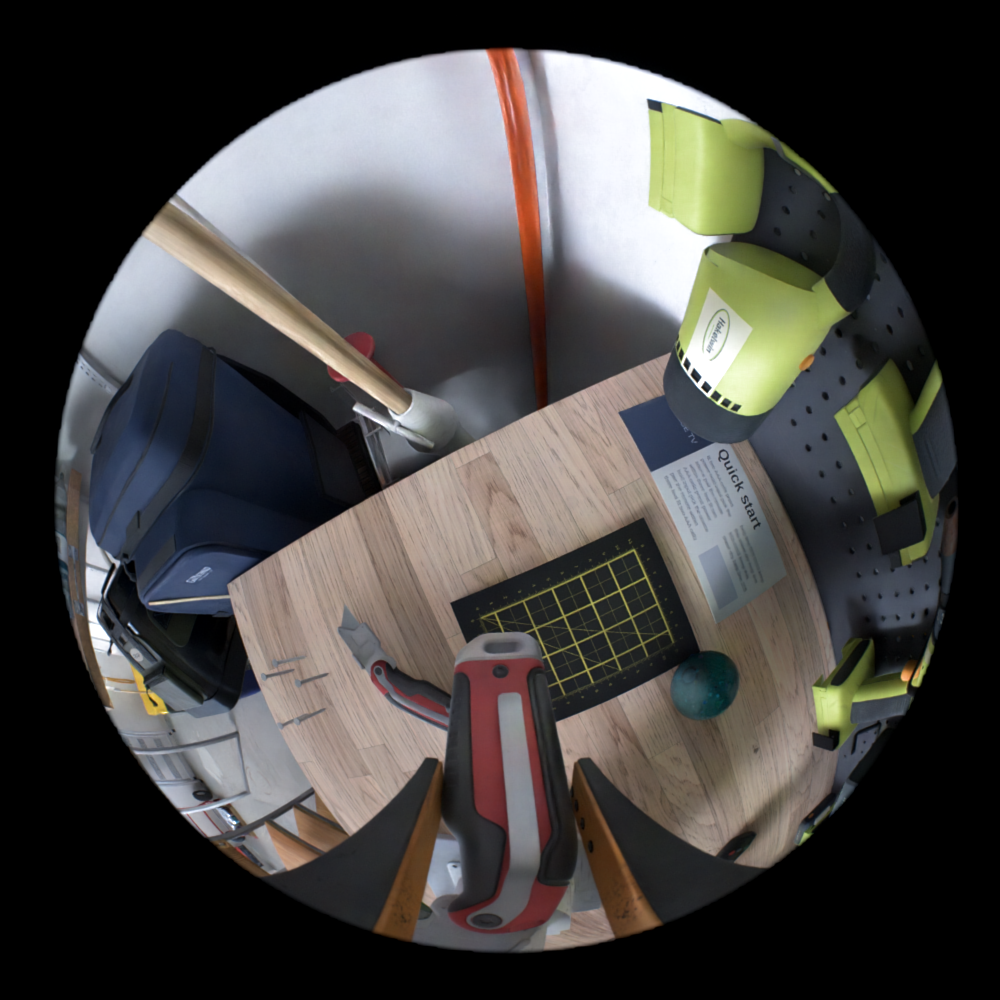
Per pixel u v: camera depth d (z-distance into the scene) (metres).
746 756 0.221
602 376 0.668
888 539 0.089
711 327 0.166
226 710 0.425
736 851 0.152
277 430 0.402
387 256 0.429
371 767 0.261
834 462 0.190
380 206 0.339
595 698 0.258
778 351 0.136
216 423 0.269
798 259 0.127
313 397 0.626
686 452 0.301
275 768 1.052
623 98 0.131
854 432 0.106
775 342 0.132
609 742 0.249
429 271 0.496
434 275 0.508
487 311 0.649
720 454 0.296
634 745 0.245
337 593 0.306
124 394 0.188
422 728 0.268
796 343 0.124
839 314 0.089
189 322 0.305
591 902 0.170
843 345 0.132
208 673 0.412
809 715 0.217
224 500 0.292
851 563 0.194
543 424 0.322
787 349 0.131
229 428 0.290
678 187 0.115
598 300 0.511
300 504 0.430
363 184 0.291
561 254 0.521
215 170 0.095
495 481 0.314
